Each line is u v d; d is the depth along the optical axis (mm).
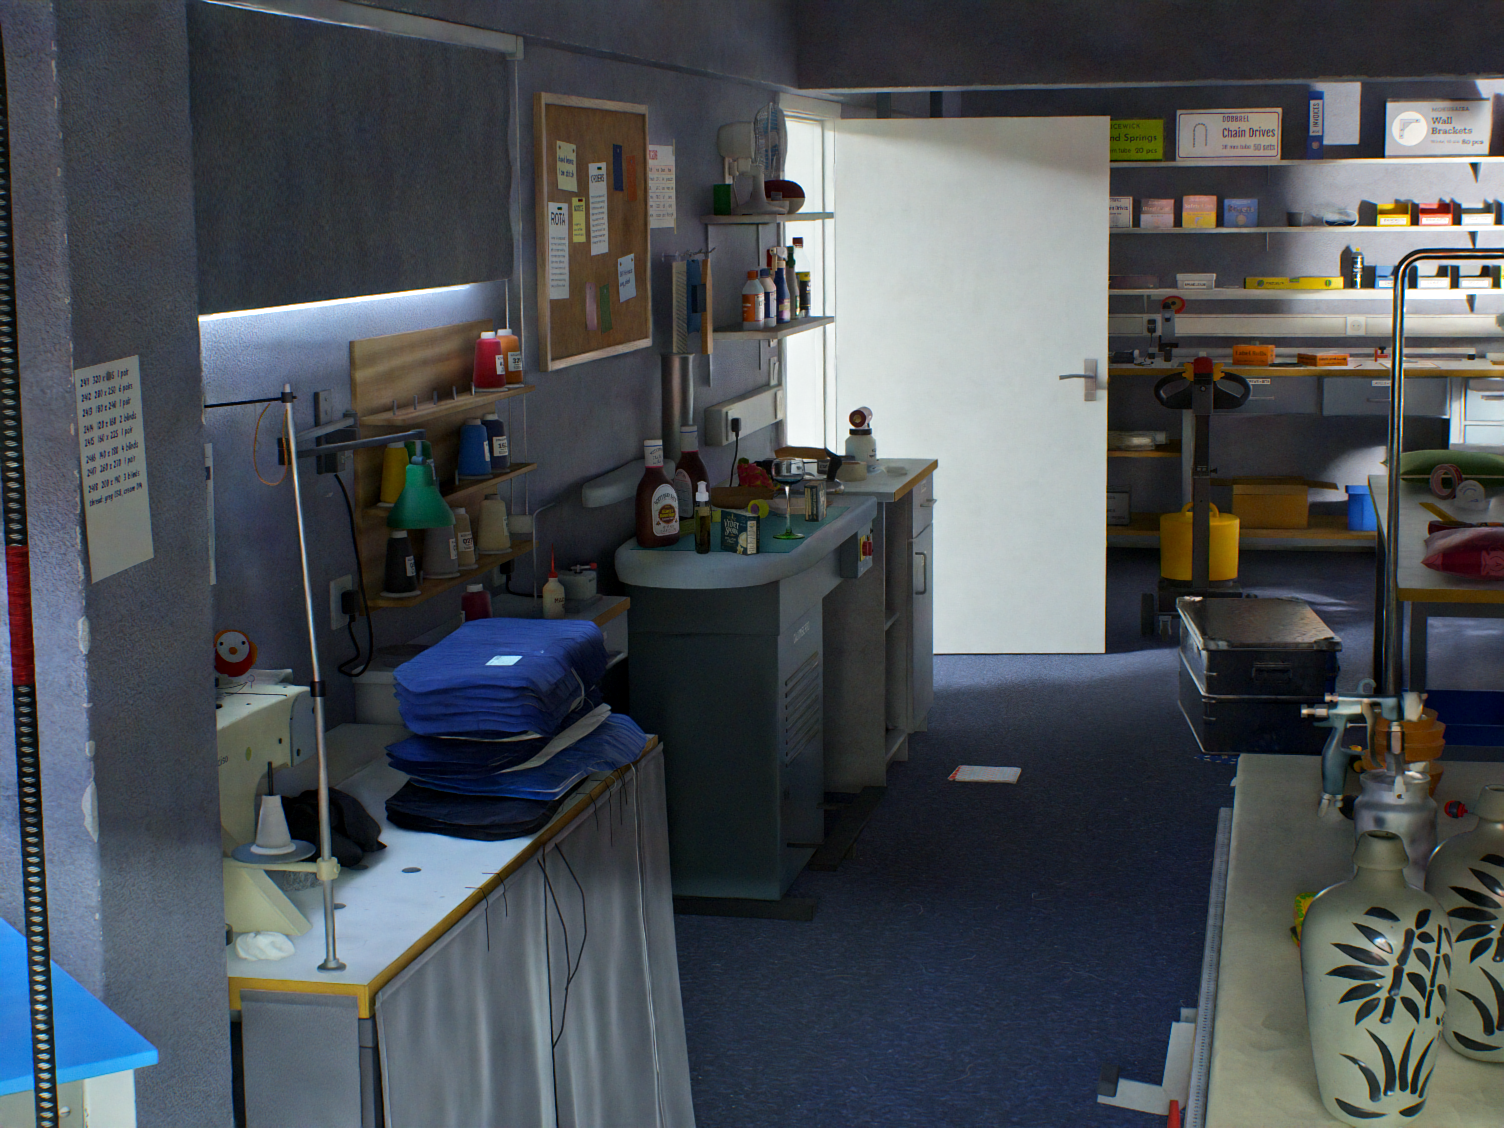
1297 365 10688
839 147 8705
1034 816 6639
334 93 4012
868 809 6061
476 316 4920
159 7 2586
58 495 2439
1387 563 5254
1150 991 5179
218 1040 2783
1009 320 8768
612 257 5851
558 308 5425
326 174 3989
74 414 2425
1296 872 3070
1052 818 6615
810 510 5841
